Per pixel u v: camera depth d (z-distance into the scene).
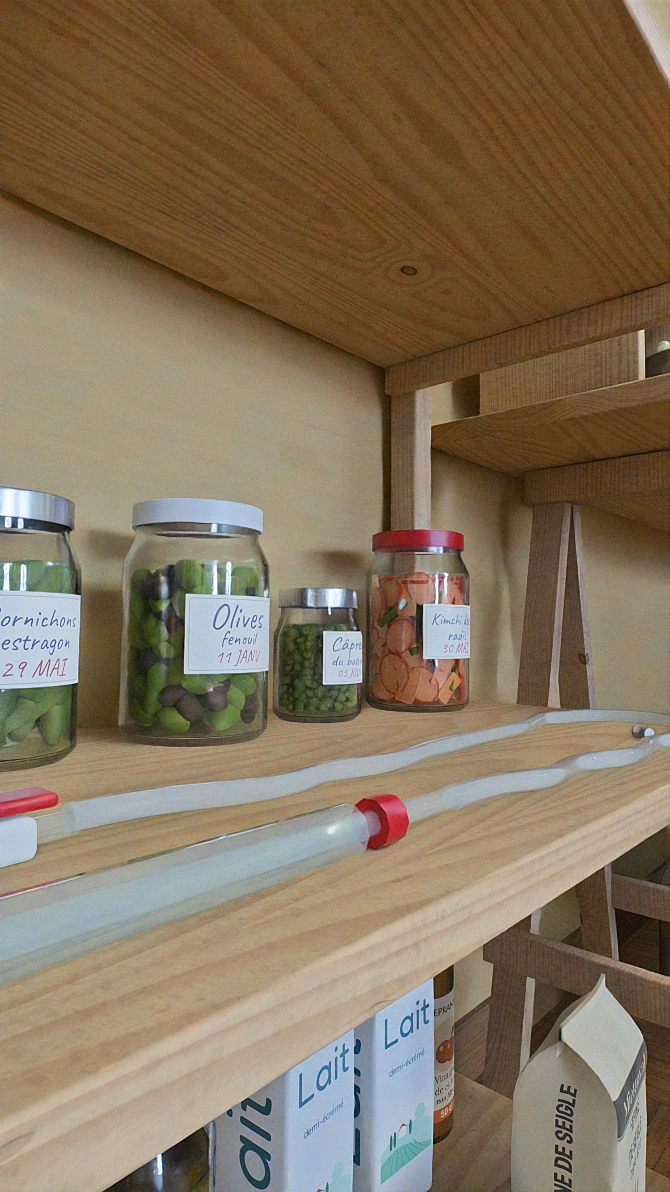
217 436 0.579
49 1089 0.102
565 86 0.351
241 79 0.349
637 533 1.343
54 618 0.339
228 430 0.588
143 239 0.494
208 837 0.226
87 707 0.486
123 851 0.211
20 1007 0.124
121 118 0.377
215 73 0.345
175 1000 0.127
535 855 0.214
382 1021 0.499
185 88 0.355
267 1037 0.130
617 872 1.212
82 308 0.492
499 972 0.773
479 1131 0.598
